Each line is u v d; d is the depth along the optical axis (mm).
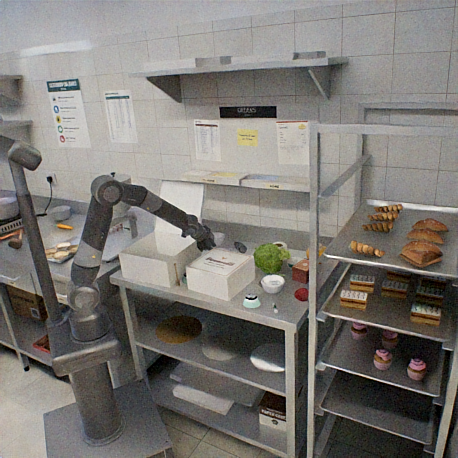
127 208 2152
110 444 1751
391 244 1401
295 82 1780
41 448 2101
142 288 1841
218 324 2156
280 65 1502
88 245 1507
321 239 1965
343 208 1878
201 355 1933
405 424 1483
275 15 1718
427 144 1606
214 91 1992
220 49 1898
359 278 1543
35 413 2330
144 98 2218
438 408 1539
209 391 2157
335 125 1144
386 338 1550
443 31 1442
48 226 2639
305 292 1620
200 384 2209
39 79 2578
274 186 1874
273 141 1913
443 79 1498
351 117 1715
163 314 2279
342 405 1591
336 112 1739
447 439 1598
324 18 1627
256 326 2117
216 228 2261
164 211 1640
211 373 2284
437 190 1648
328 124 1154
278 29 1733
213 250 1861
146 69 1894
